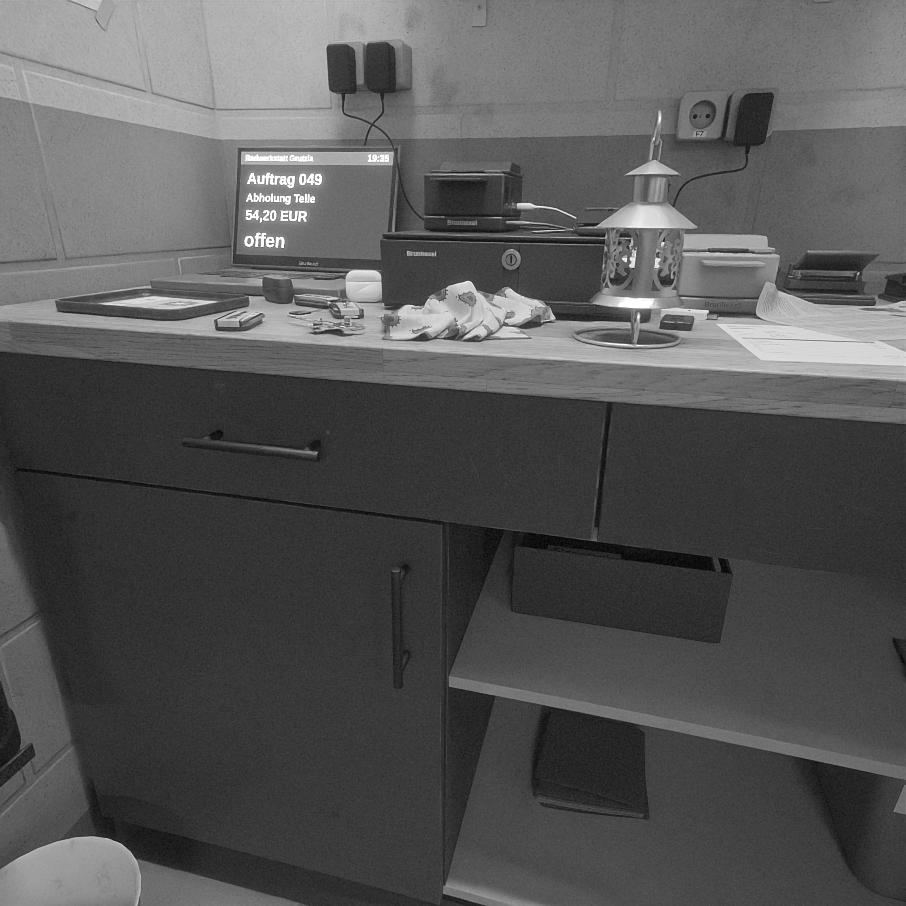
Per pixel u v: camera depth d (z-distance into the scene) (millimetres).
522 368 607
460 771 1004
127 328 705
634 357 601
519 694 817
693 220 1097
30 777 984
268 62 1181
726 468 623
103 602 912
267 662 875
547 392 610
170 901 1059
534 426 657
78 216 957
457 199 907
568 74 1068
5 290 857
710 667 861
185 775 1005
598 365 588
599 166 1104
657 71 1036
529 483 681
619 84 1055
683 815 1093
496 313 732
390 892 1072
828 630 943
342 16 1123
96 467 826
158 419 774
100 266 1003
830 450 593
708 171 1067
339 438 720
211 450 771
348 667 841
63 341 731
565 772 1133
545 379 606
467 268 817
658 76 1038
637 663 865
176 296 920
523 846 1035
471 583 932
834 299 952
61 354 738
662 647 898
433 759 861
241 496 793
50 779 1018
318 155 1166
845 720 778
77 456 827
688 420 615
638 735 1215
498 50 1081
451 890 974
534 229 1101
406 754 870
